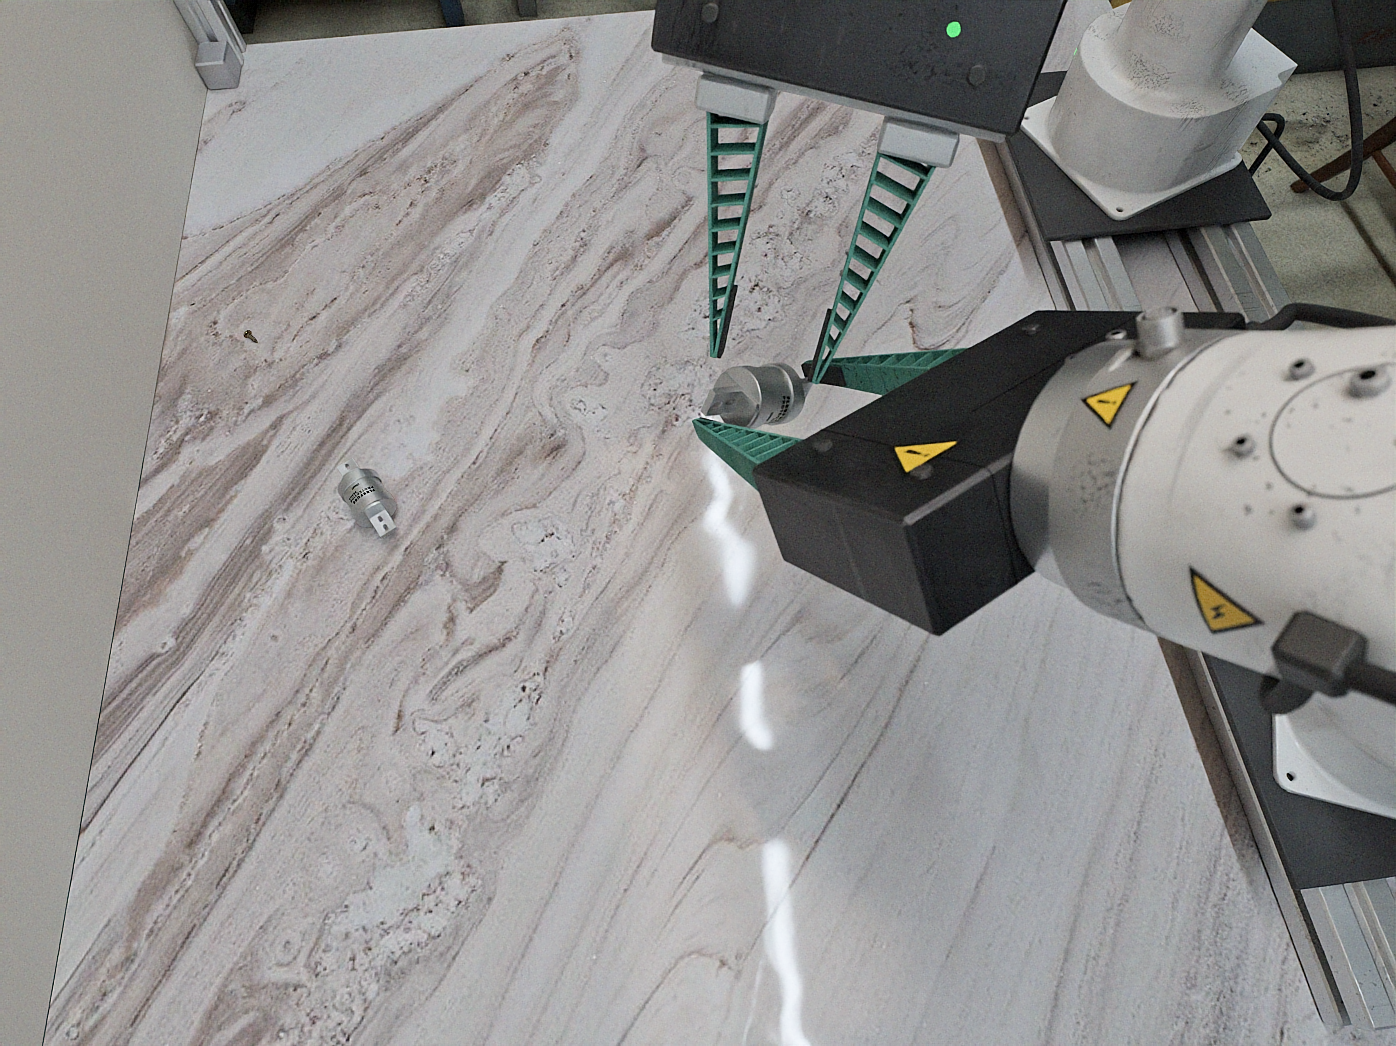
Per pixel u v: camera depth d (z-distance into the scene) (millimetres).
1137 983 487
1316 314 282
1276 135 721
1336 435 160
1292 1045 474
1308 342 181
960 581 231
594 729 549
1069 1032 477
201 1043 477
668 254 715
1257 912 502
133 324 641
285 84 804
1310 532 159
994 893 507
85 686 544
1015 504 230
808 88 320
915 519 220
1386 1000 447
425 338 680
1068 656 567
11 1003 459
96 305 599
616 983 488
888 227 726
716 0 299
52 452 538
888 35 294
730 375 394
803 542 278
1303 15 1838
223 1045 477
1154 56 600
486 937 499
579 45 825
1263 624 171
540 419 647
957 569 230
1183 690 557
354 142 772
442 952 496
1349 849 473
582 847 519
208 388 661
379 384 662
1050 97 724
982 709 553
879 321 684
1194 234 680
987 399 268
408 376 665
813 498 256
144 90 693
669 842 520
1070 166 680
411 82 804
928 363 362
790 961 493
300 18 2079
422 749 544
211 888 511
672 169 755
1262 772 490
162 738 548
